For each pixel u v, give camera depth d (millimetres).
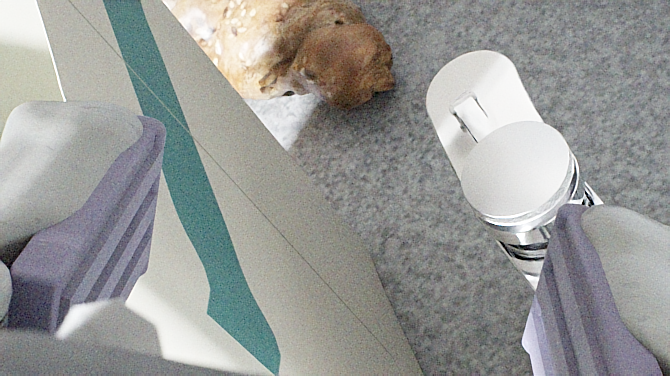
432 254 410
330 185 439
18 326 94
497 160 270
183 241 223
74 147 112
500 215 265
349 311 337
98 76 233
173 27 320
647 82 408
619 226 121
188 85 303
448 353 391
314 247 340
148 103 257
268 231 297
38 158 109
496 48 438
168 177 241
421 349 395
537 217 264
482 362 385
